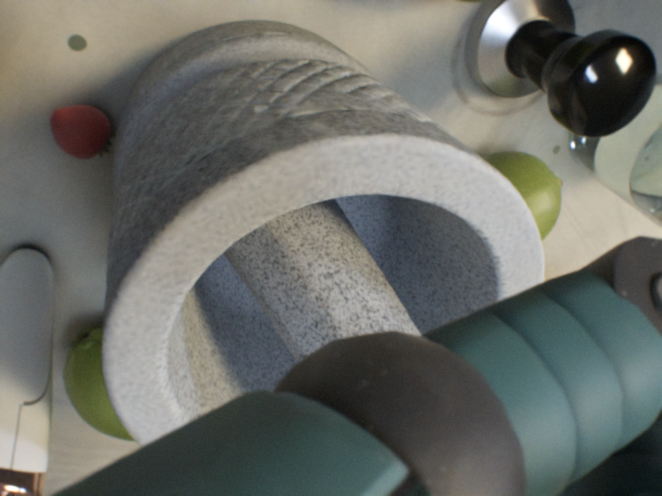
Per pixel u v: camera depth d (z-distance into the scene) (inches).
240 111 7.58
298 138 6.54
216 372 9.29
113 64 10.95
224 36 10.32
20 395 8.82
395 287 10.57
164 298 6.86
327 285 8.45
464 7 12.31
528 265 8.29
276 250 8.62
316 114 7.04
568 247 17.13
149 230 6.64
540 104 14.17
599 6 13.21
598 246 17.48
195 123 7.88
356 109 7.31
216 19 11.04
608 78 10.15
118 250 7.46
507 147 14.57
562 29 12.53
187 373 8.47
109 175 12.06
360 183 6.77
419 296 10.14
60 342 13.87
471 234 8.09
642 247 2.19
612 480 2.11
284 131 6.76
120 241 7.47
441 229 9.04
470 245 8.48
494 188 7.36
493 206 7.52
